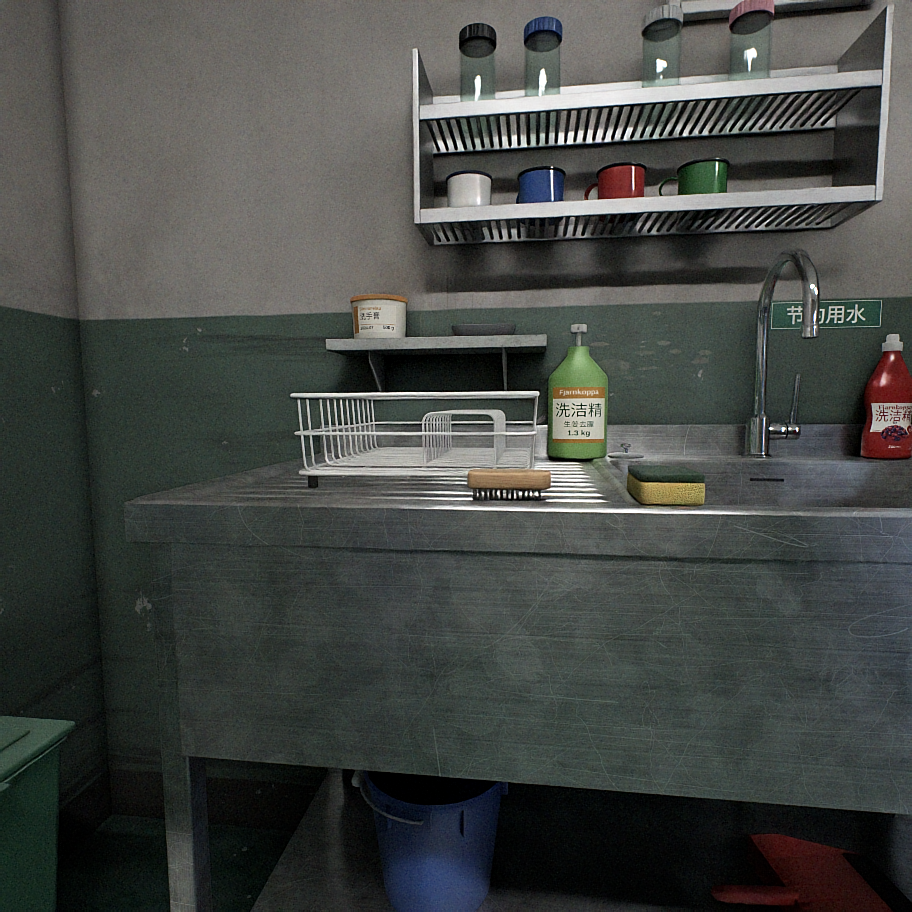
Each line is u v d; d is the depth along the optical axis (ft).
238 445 4.224
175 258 4.155
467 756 2.055
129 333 4.257
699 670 1.917
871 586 1.820
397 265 3.945
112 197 4.175
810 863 3.286
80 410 4.317
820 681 1.868
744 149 3.589
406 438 3.990
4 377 3.696
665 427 3.751
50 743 2.637
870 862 3.301
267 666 2.128
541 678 1.992
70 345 4.221
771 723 1.901
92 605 4.446
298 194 3.991
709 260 3.676
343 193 3.949
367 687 2.082
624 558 1.916
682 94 3.159
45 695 4.021
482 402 3.955
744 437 3.692
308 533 2.036
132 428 4.325
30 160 3.877
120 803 4.648
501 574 1.977
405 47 3.804
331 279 4.016
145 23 4.023
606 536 1.897
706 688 1.919
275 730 2.148
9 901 2.501
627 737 1.971
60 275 4.128
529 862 3.323
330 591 2.067
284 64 3.921
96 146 4.155
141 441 4.325
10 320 3.736
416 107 3.355
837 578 1.831
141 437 4.322
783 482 3.414
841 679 1.859
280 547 2.077
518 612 1.981
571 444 3.569
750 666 1.893
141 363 4.266
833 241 3.570
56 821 2.738
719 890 2.921
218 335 4.165
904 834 3.517
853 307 3.588
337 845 3.461
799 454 3.657
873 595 1.822
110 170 4.158
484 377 3.937
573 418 3.549
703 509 1.859
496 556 1.973
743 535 1.839
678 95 3.162
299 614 2.091
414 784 3.465
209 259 4.121
